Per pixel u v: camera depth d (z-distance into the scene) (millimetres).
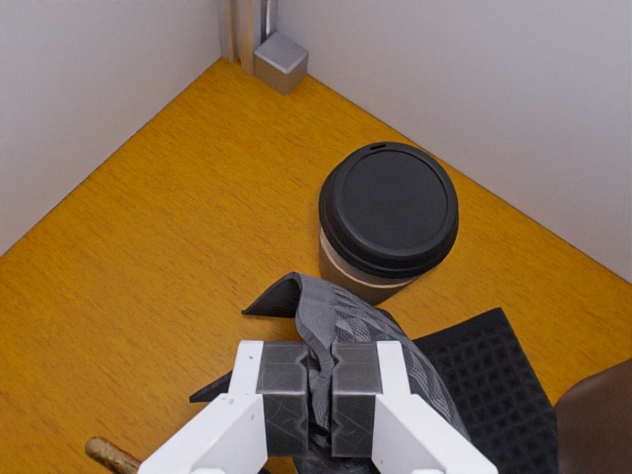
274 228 335
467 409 295
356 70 354
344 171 231
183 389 289
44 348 290
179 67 350
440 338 312
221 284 316
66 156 305
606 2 222
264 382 98
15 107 251
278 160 356
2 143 258
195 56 358
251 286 318
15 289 301
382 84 348
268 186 347
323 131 370
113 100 312
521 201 352
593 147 283
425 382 128
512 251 347
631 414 213
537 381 296
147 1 286
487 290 334
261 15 352
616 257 336
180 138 355
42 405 278
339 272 253
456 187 363
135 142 350
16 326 293
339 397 97
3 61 230
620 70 241
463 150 349
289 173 353
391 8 296
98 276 310
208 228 330
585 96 262
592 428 241
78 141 307
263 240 331
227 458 90
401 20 298
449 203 233
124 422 279
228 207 338
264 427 100
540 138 301
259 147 359
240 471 95
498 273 339
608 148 277
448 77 309
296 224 338
